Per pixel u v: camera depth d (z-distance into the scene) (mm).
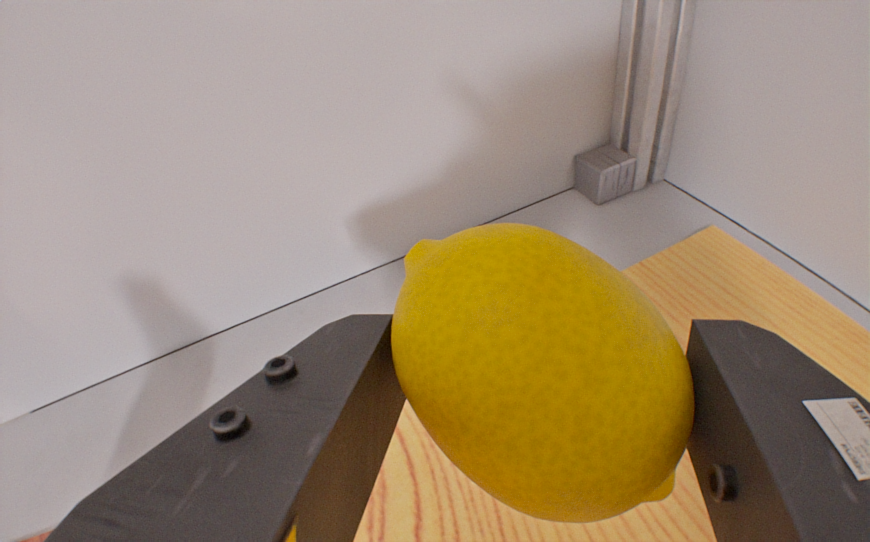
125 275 290
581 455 71
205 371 323
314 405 77
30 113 214
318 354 91
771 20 269
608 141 415
